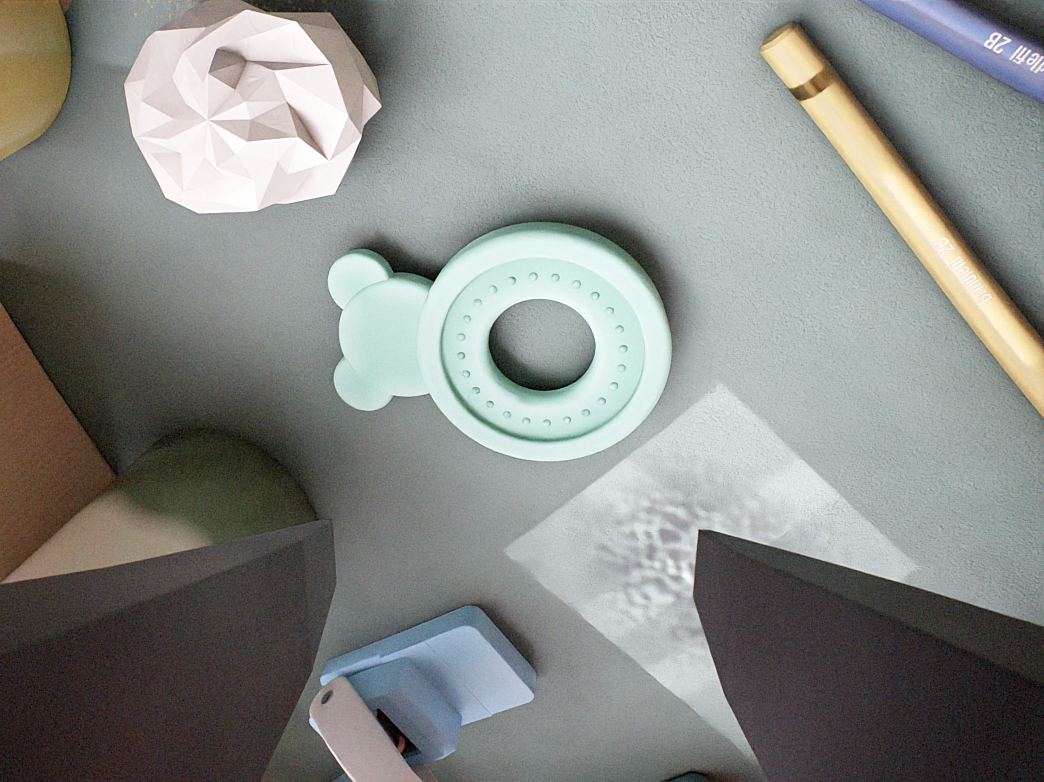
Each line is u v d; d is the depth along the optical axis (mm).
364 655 255
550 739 252
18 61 185
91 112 221
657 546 215
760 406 192
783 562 67
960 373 174
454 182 197
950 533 188
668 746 239
